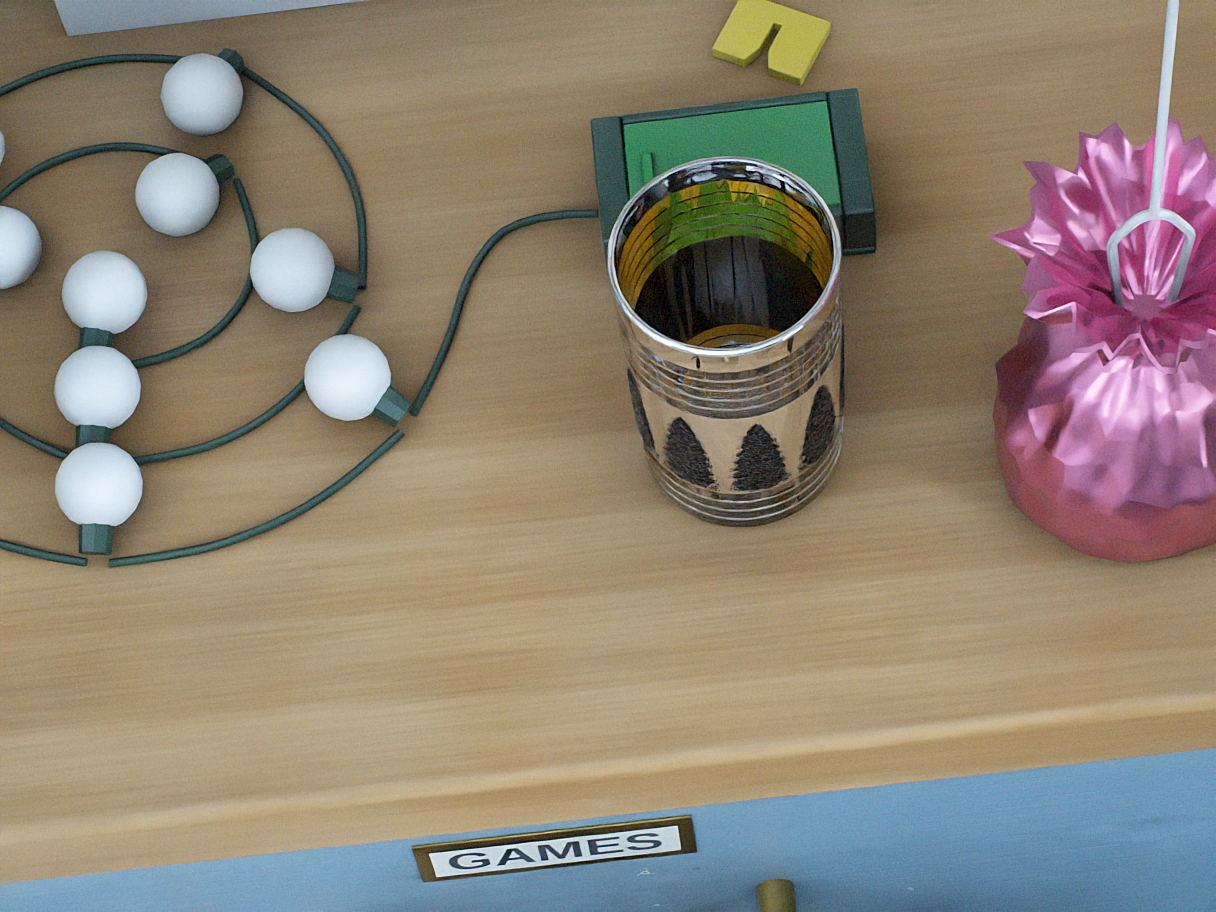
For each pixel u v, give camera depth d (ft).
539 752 2.782
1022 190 2.996
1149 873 3.153
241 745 2.807
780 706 2.784
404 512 2.896
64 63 3.135
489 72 3.100
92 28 3.150
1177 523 2.753
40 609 2.881
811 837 3.014
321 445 2.933
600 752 2.778
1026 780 2.946
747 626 2.820
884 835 3.024
